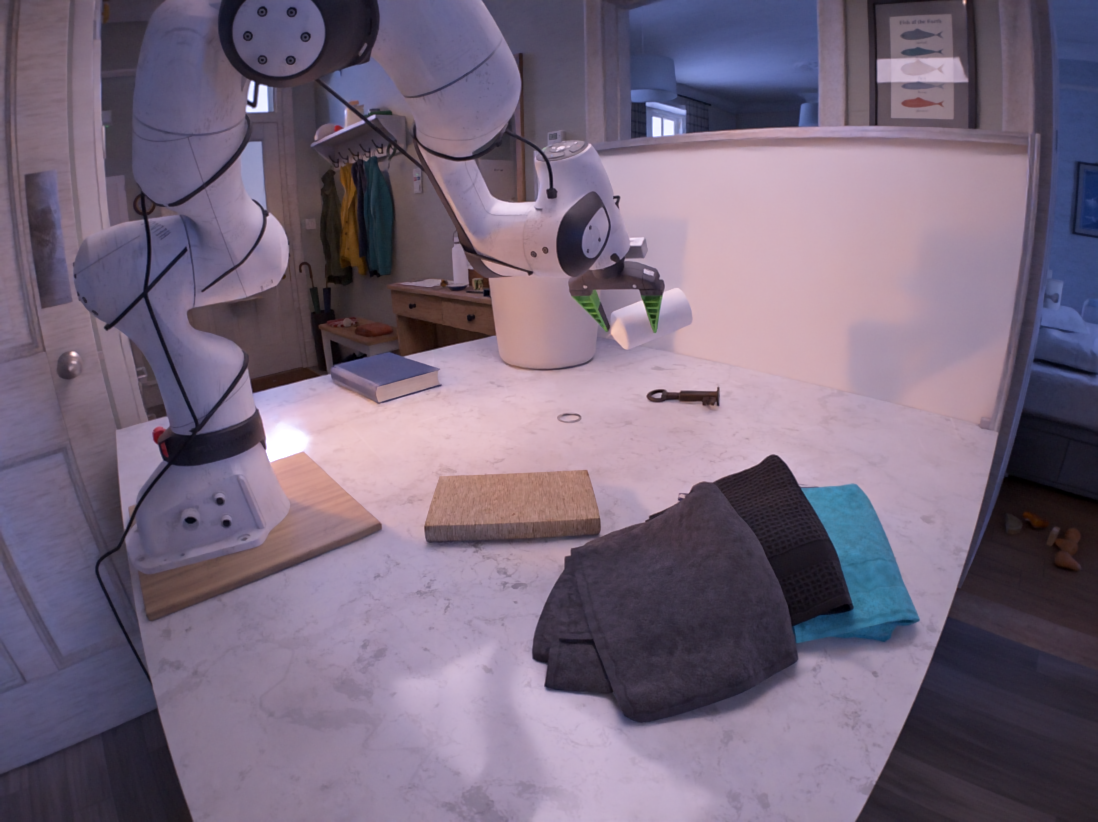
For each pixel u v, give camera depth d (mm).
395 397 1109
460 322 2460
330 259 3846
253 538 580
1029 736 959
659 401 1055
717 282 1272
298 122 3805
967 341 889
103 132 954
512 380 1214
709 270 1279
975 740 1000
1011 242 783
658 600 456
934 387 957
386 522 661
